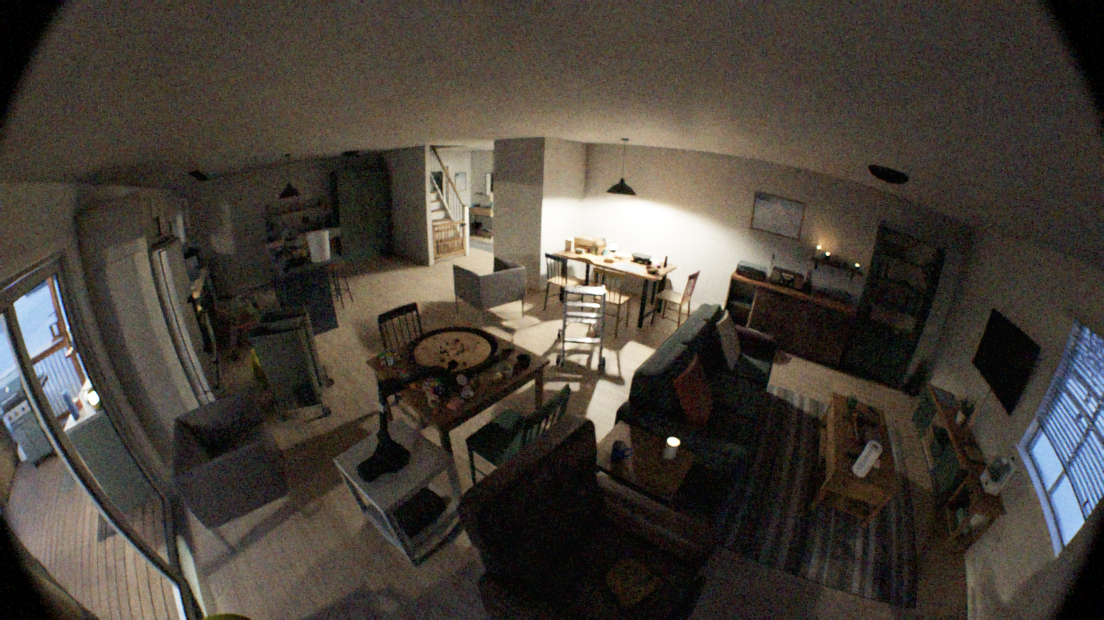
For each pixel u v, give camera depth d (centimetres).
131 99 32.9
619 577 117.5
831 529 160.2
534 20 75.2
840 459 169.4
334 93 128.9
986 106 24.3
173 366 140.4
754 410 229.9
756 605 126.2
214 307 396.7
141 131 59.4
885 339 306.1
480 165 894.8
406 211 680.0
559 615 94.4
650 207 513.1
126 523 53.3
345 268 658.2
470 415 189.1
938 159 84.8
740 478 218.9
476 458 239.0
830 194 336.1
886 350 307.4
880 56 41.5
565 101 199.0
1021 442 67.7
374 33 71.2
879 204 293.1
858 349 336.0
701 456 178.8
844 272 353.1
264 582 111.7
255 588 105.3
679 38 77.5
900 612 79.1
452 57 106.0
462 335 253.0
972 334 184.0
